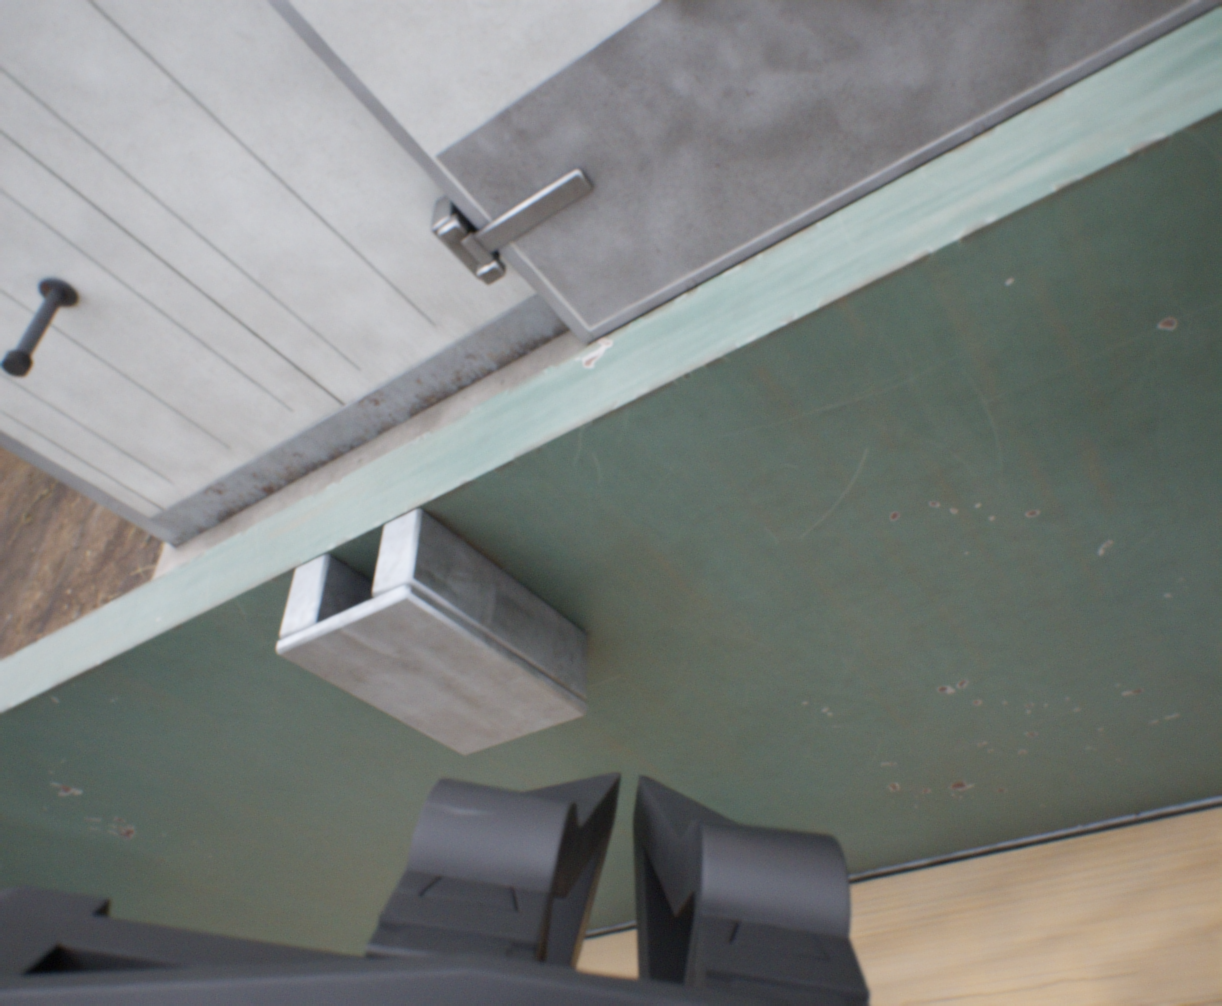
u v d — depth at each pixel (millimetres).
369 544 242
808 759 338
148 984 87
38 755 334
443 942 111
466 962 87
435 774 347
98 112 1517
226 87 1487
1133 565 250
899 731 322
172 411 2022
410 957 88
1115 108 168
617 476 223
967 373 199
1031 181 171
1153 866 368
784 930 122
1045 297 184
